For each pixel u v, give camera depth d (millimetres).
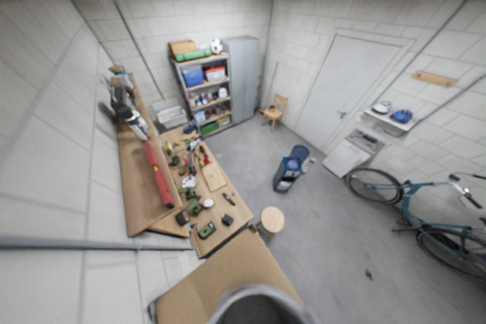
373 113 1834
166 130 3080
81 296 284
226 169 2826
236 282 472
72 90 629
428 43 1410
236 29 2513
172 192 600
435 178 1798
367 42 1767
